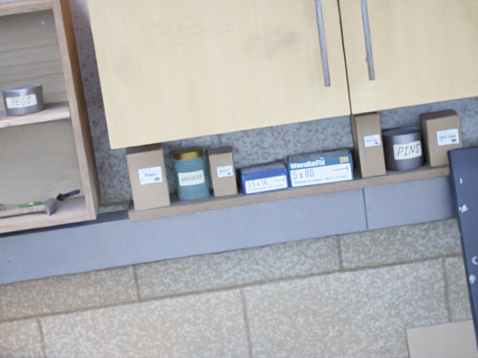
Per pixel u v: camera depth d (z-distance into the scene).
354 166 2.710
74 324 2.751
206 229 2.619
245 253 2.737
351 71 2.346
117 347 2.766
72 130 2.659
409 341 2.778
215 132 2.357
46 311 2.742
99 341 2.761
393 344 2.794
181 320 2.760
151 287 2.742
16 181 2.675
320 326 2.778
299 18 2.322
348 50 2.338
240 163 2.697
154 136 2.353
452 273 2.767
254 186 2.591
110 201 2.700
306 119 2.360
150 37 2.316
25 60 2.625
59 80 2.636
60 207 2.598
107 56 2.319
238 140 2.687
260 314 2.766
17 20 2.608
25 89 2.504
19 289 2.729
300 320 2.773
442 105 2.692
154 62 2.325
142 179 2.575
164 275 2.738
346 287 2.763
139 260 2.626
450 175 2.582
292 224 2.626
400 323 2.785
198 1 2.307
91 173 2.553
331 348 2.789
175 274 2.739
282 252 2.740
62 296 2.737
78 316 2.747
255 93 2.346
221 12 2.313
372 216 2.630
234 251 2.735
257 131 2.685
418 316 2.783
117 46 2.316
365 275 2.759
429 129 2.594
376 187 2.618
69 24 2.547
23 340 2.752
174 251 2.625
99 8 2.301
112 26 2.309
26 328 2.747
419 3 2.327
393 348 2.796
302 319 2.773
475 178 2.556
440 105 2.692
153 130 2.351
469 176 2.556
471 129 2.705
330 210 2.623
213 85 2.339
